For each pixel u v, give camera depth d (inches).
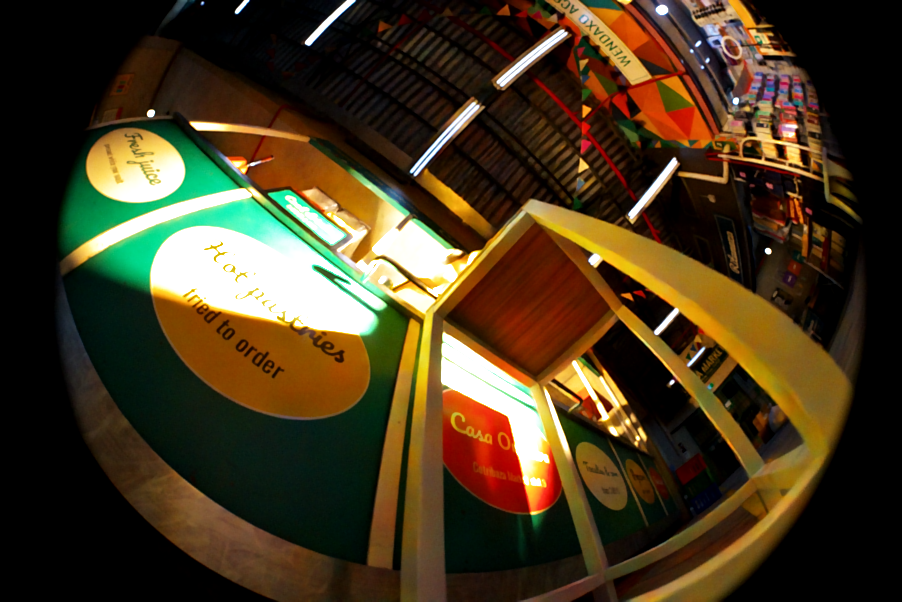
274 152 79.30
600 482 30.08
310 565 5.24
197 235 13.61
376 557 7.82
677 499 46.19
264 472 8.12
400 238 100.28
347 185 89.54
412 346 27.15
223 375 10.03
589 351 137.38
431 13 101.01
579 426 43.28
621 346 224.97
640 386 199.08
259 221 22.03
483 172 156.34
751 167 51.82
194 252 12.62
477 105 96.82
